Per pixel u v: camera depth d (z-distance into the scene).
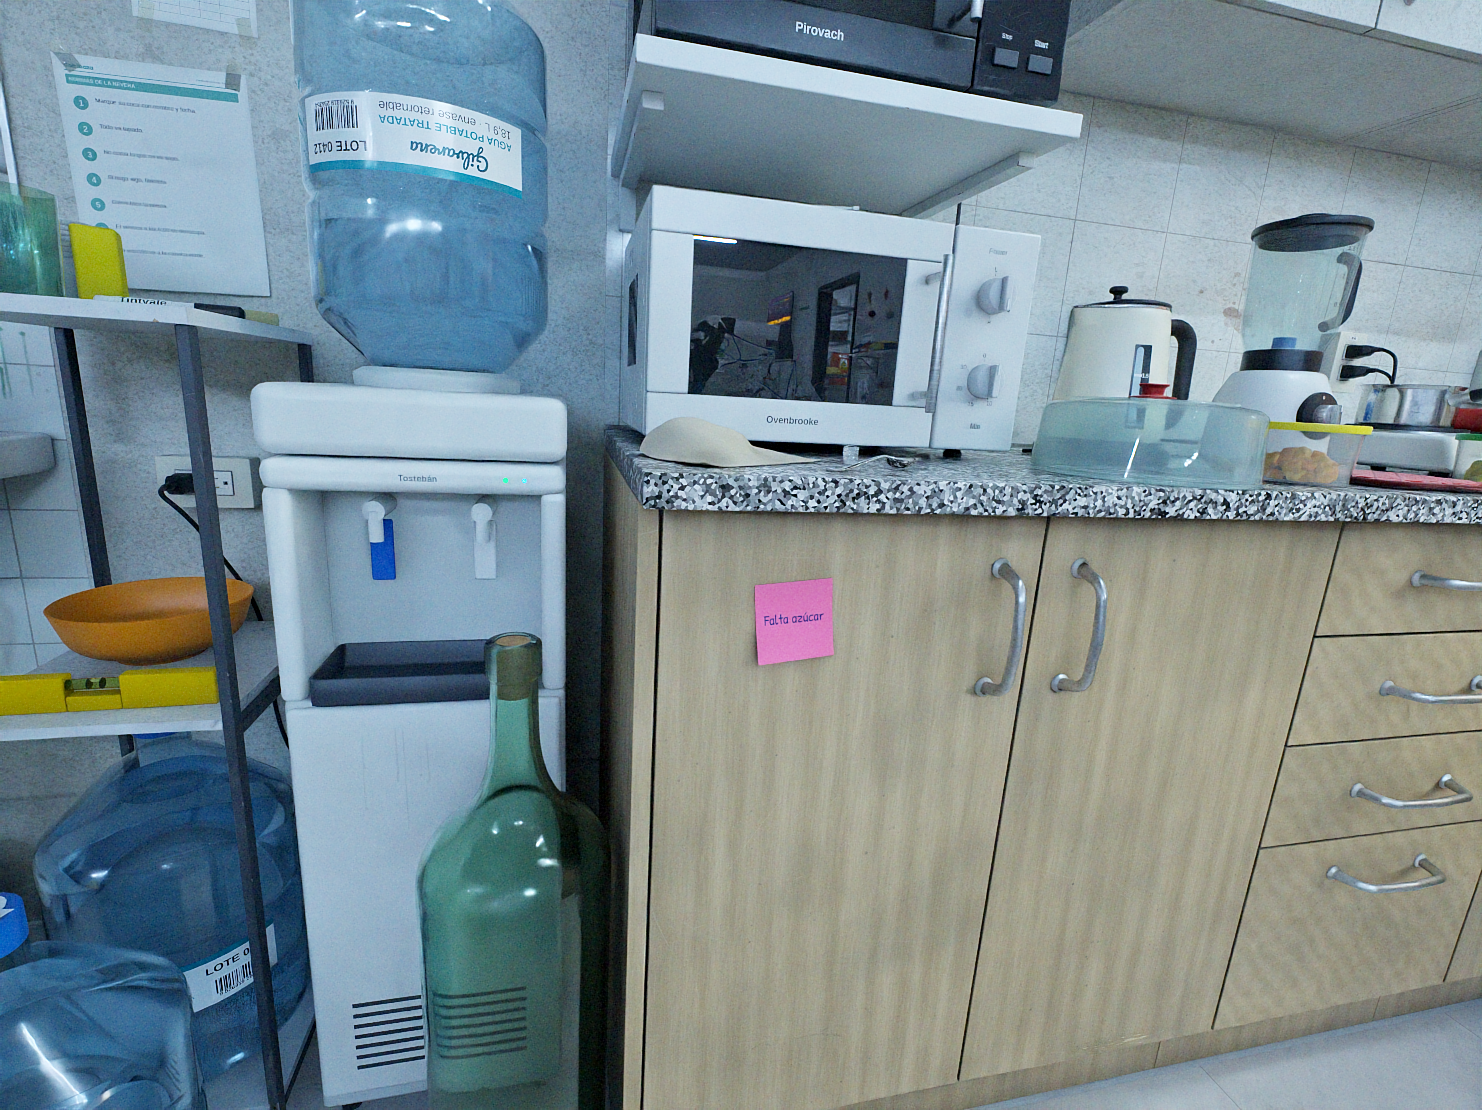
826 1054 0.789
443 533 0.865
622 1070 0.742
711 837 0.685
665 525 0.601
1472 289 1.479
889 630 0.678
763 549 0.627
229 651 0.743
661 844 0.674
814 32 0.719
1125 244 1.264
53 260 0.807
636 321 0.854
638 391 0.832
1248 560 0.764
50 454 0.943
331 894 0.825
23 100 0.872
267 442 0.699
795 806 0.700
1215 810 0.845
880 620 0.673
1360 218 0.986
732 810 0.684
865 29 0.730
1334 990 0.989
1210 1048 1.058
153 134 0.908
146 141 0.908
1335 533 0.785
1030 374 1.281
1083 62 1.071
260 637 0.986
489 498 0.851
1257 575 0.772
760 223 0.731
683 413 0.759
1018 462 0.897
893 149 0.861
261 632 1.004
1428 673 0.878
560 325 1.080
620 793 0.774
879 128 0.798
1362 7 0.926
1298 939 0.942
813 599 0.650
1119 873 0.831
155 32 0.886
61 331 0.895
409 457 0.746
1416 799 0.931
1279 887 0.907
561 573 0.806
